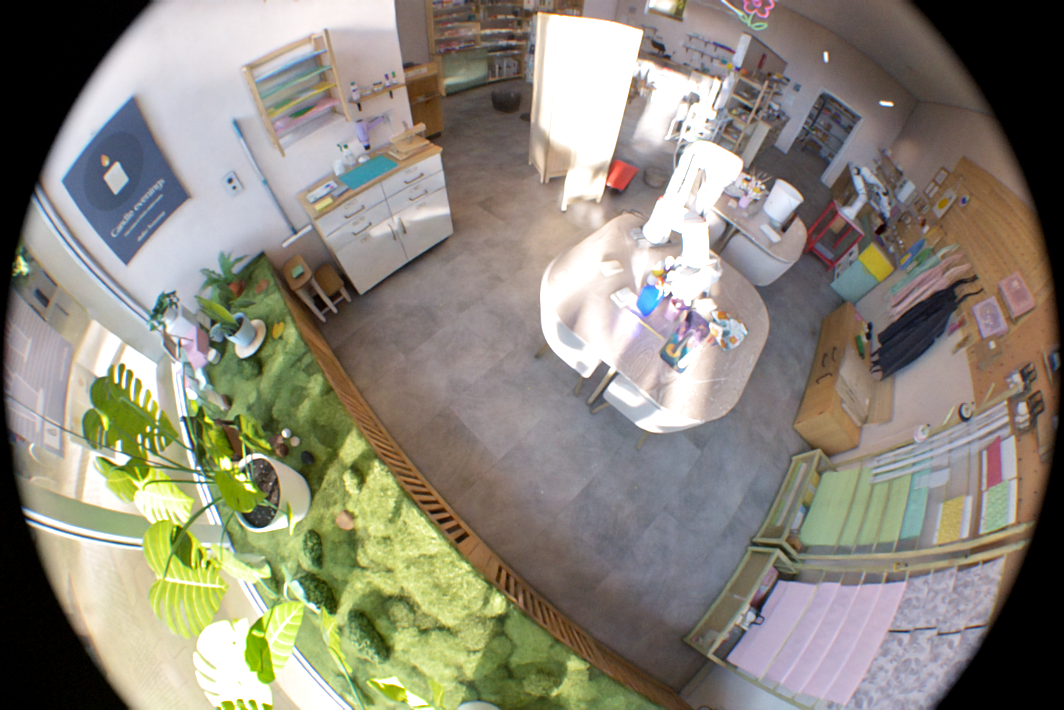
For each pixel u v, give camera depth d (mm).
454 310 2151
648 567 1507
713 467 1771
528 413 1871
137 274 770
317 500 973
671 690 1086
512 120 3604
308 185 1505
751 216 1760
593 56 1379
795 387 2056
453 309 2154
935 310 948
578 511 1642
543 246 2462
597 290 1350
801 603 927
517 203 2699
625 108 4222
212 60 418
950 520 345
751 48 1860
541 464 1747
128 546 292
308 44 778
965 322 633
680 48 4433
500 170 2952
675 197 885
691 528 1606
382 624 805
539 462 1751
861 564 811
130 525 334
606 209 2745
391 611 834
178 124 521
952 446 514
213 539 729
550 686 723
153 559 223
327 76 1034
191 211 927
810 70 2695
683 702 925
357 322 2073
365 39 985
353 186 1484
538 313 2176
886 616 399
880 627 388
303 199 1451
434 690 600
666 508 1659
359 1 730
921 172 1319
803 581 1127
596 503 1664
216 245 1208
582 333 1250
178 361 1012
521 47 4118
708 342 1274
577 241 2514
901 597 395
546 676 752
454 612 856
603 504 1663
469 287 2243
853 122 3789
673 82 4935
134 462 343
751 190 1680
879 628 389
